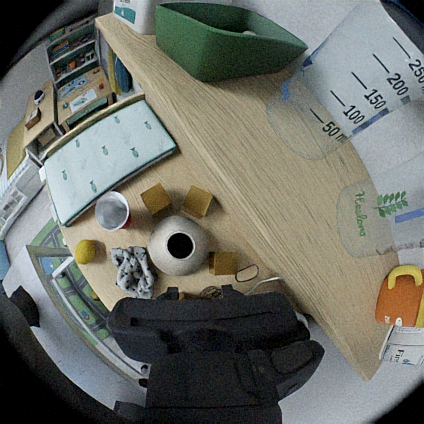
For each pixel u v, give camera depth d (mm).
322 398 153
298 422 105
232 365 72
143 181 438
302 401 176
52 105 572
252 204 96
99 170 358
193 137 95
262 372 63
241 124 108
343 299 105
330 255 109
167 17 63
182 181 477
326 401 136
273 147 113
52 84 566
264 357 76
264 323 137
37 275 286
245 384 56
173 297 207
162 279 394
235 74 110
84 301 839
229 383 56
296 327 129
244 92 119
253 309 161
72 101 695
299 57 144
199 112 100
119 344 100
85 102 737
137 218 410
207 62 84
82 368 226
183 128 96
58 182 300
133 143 409
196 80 107
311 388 207
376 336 118
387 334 128
